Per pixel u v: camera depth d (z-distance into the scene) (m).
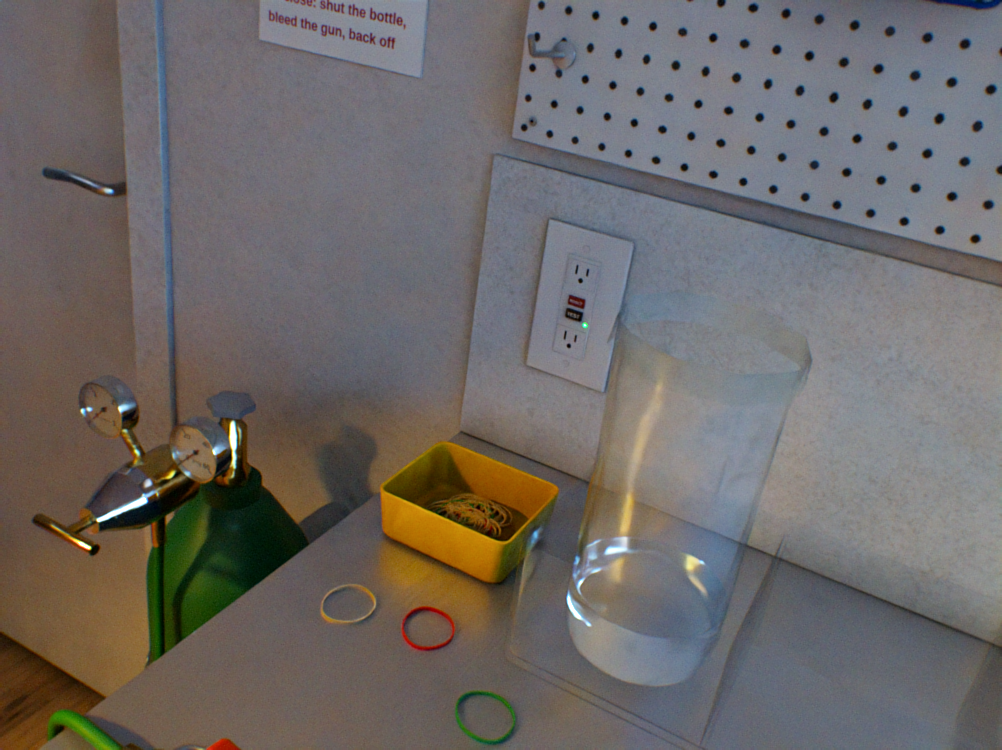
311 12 0.915
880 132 0.698
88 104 1.222
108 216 1.278
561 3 0.779
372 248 0.983
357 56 0.907
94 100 1.214
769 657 0.750
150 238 1.122
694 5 0.729
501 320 0.928
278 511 1.013
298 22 0.926
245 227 1.059
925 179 0.694
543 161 0.855
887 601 0.837
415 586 0.768
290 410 1.127
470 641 0.719
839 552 0.841
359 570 0.776
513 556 0.780
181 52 1.015
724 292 0.808
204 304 1.135
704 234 0.799
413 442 1.050
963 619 0.808
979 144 0.670
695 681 0.714
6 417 1.571
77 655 1.734
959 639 0.803
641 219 0.821
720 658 0.741
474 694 0.671
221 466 0.826
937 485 0.779
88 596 1.644
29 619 1.773
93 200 1.281
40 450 1.557
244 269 1.083
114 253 1.299
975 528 0.776
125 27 1.025
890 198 0.710
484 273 0.918
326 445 1.119
